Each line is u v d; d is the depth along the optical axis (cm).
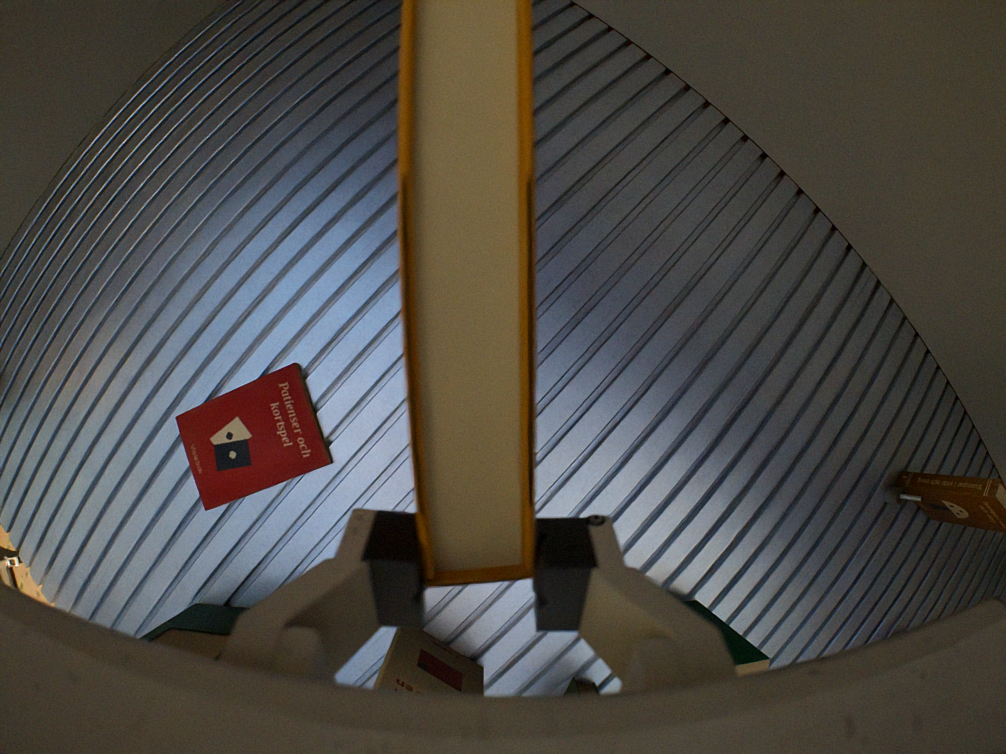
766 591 54.5
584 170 57.3
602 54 59.2
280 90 56.0
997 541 57.9
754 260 57.9
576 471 54.4
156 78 55.1
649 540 54.2
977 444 59.6
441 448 8.4
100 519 50.8
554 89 58.2
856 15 32.1
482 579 8.8
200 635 41.0
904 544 56.4
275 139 55.3
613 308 56.1
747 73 50.2
